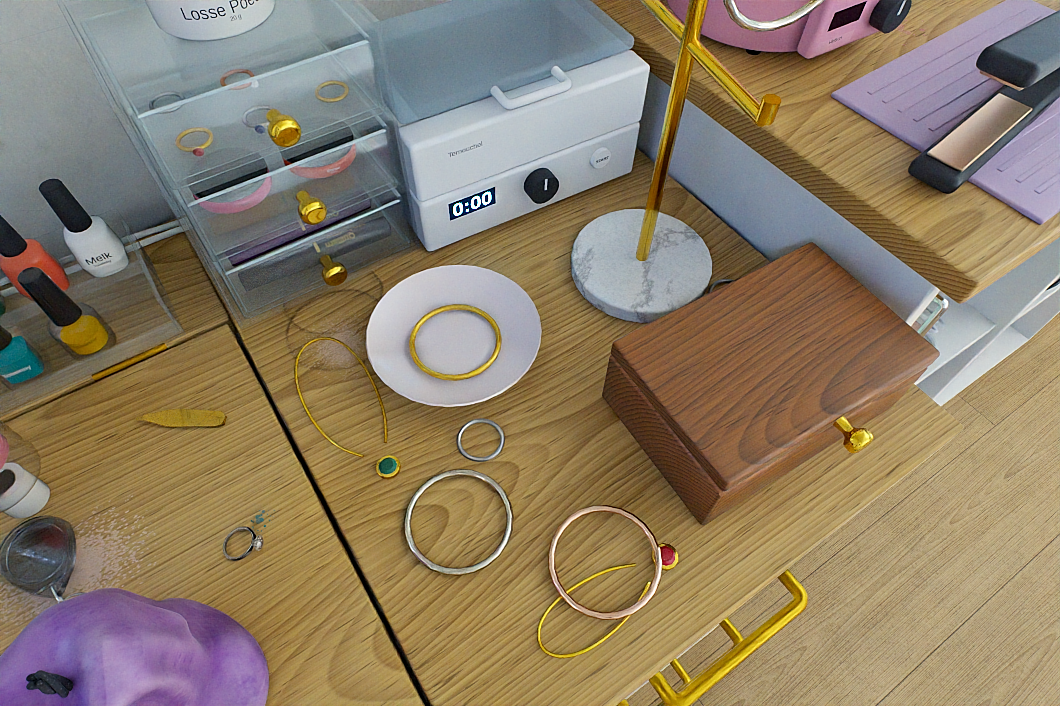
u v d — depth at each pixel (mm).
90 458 431
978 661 1066
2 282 511
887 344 407
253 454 433
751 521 410
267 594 383
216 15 358
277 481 423
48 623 270
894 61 513
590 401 458
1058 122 471
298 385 462
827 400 384
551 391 462
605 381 443
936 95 488
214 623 348
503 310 493
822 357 402
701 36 539
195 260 530
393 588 385
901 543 1174
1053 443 1289
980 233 414
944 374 996
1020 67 361
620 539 403
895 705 1029
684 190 581
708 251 521
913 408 457
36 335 487
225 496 417
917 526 1192
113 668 255
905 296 449
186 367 472
